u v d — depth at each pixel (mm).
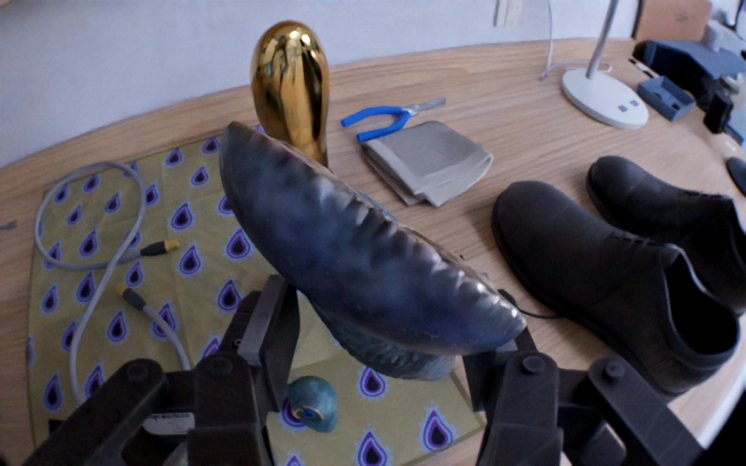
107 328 302
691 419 209
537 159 474
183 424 71
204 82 499
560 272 304
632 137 521
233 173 73
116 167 457
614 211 381
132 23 401
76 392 245
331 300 72
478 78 621
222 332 310
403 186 431
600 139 512
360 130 512
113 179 446
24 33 330
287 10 479
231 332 95
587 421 64
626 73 699
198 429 55
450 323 62
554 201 351
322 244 68
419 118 532
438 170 424
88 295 325
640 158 483
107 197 423
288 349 105
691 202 308
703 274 296
